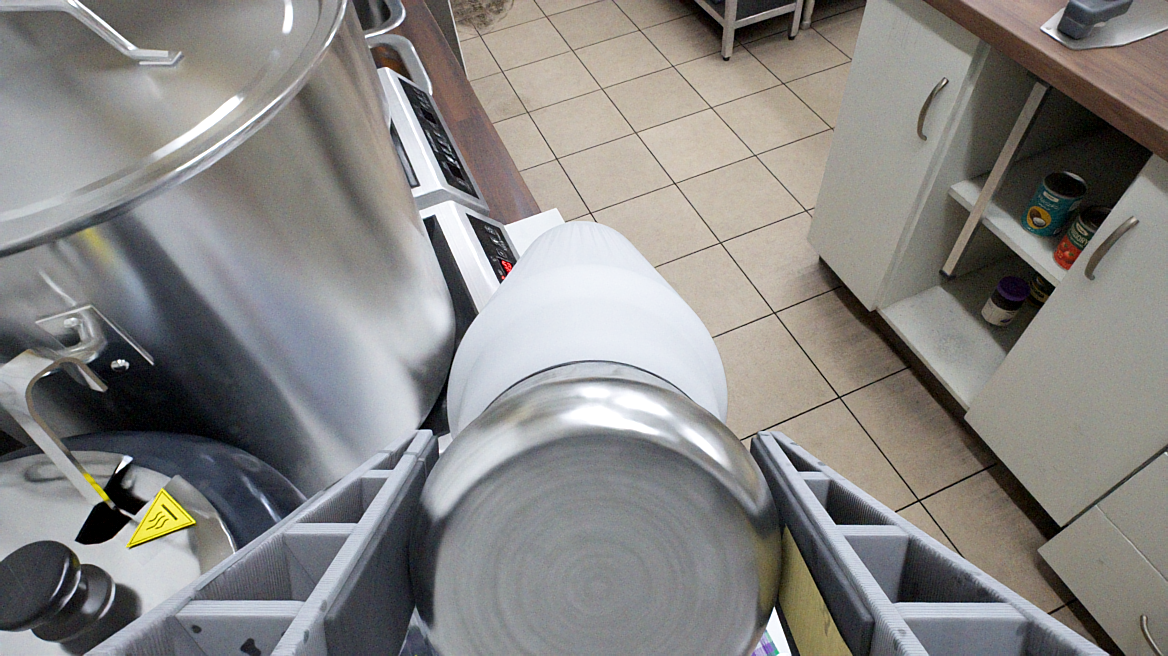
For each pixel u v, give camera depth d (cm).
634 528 8.5
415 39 132.0
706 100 254.6
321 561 8.1
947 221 156.0
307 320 44.9
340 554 7.5
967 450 164.1
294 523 8.2
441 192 90.6
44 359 28.2
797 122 242.9
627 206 223.6
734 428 172.3
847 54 265.6
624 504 8.4
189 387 42.2
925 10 125.3
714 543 8.5
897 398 173.9
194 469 35.6
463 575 8.5
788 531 9.0
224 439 46.9
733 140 239.6
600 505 8.4
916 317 172.9
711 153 236.3
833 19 281.0
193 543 31.8
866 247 168.1
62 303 34.7
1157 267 102.2
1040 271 131.1
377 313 50.8
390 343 53.5
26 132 37.6
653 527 8.5
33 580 27.7
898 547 8.1
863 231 166.9
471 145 110.9
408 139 96.8
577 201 226.8
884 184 153.4
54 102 39.2
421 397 60.4
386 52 132.7
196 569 31.0
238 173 36.3
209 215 36.2
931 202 147.2
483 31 296.0
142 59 40.9
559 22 295.7
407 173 92.1
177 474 35.4
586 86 265.7
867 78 146.2
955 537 152.0
